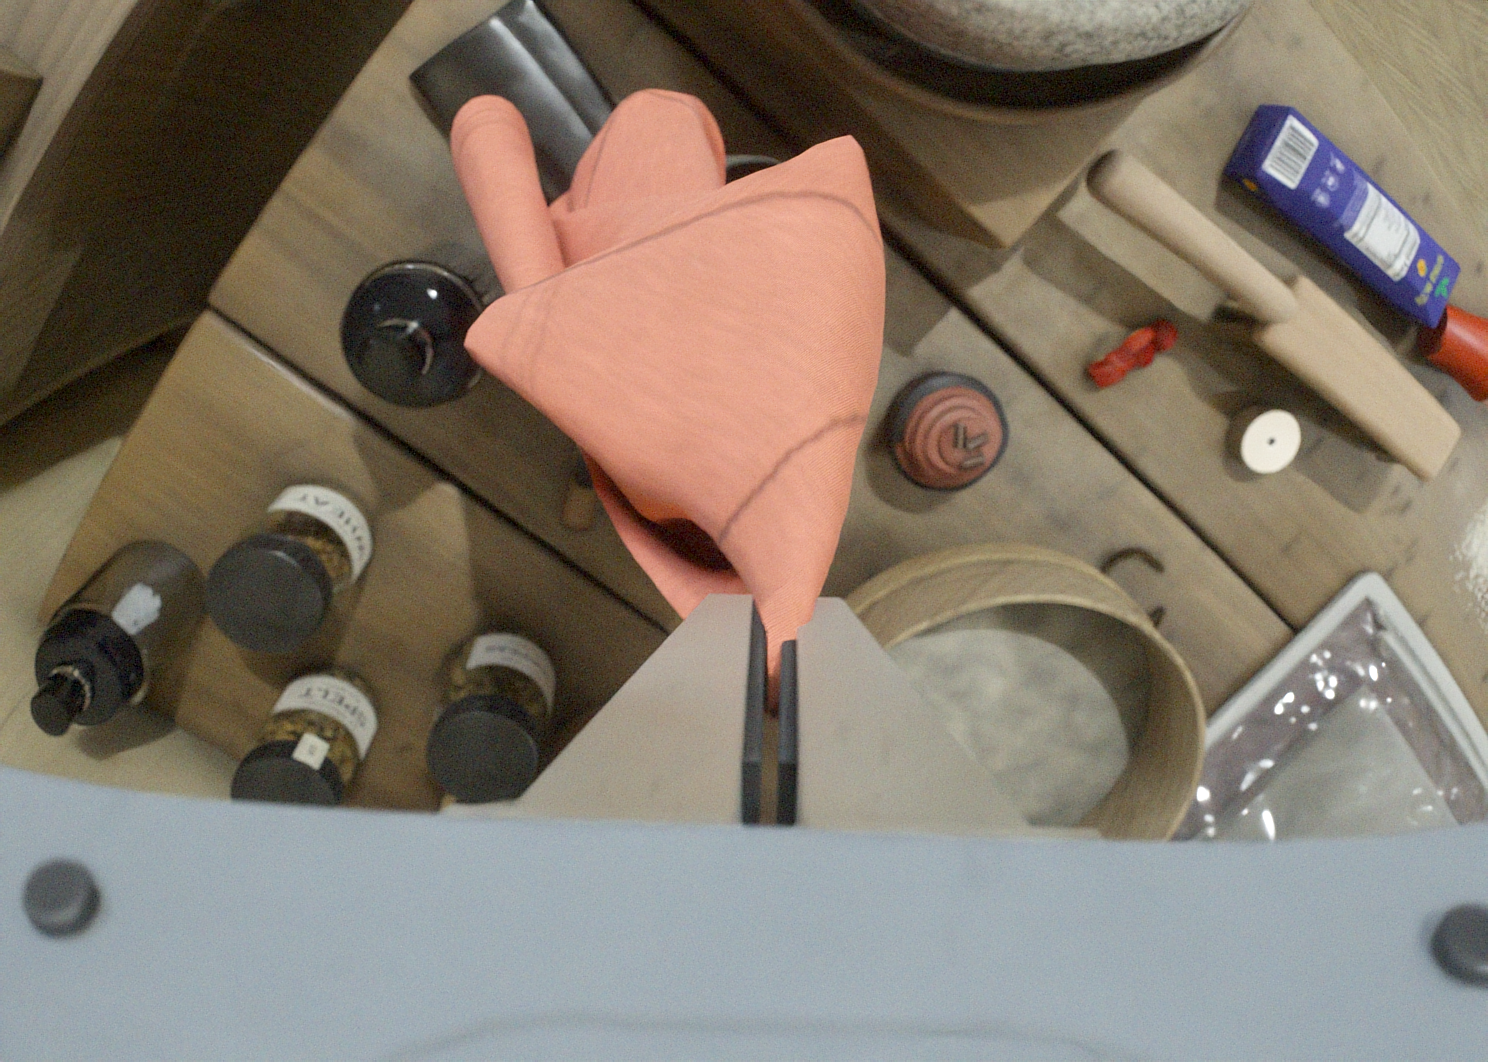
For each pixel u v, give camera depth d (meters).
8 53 0.369
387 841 0.062
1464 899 0.056
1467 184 1.303
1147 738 0.545
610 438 0.164
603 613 0.587
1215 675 0.649
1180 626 0.631
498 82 0.458
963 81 0.397
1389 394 0.514
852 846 0.062
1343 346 0.501
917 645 0.516
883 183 0.509
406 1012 0.051
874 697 0.109
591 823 0.063
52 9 0.368
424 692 0.595
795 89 0.477
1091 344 0.553
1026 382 0.558
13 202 0.398
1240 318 0.556
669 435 0.157
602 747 0.100
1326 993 0.051
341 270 0.499
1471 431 0.600
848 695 0.109
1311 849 0.062
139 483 0.529
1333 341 0.499
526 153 0.312
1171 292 0.546
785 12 0.363
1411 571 0.635
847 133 0.475
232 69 0.567
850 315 0.155
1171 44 0.320
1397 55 1.221
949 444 0.504
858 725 0.104
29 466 0.664
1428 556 0.632
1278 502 0.604
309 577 0.455
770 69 0.479
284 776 0.496
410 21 0.458
